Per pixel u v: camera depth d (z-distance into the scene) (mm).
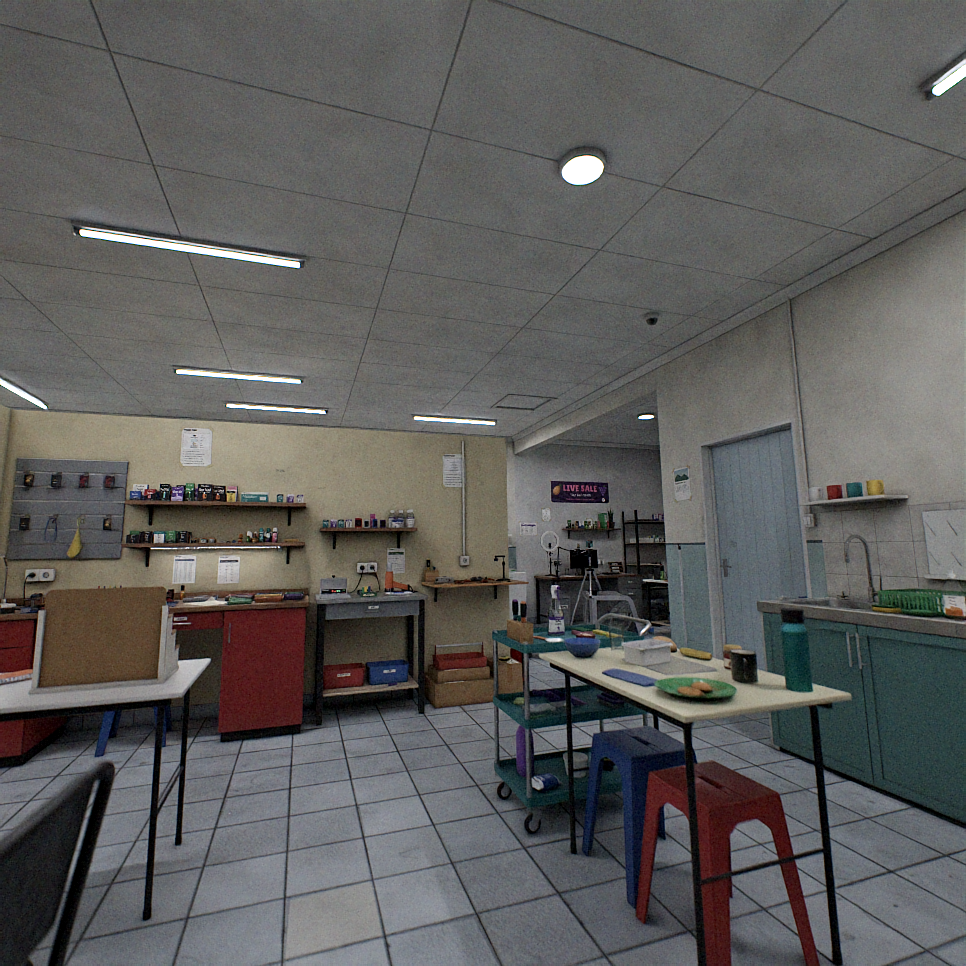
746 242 3181
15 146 2359
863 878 1890
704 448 4590
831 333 3468
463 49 1928
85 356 4877
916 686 2397
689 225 3005
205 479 4030
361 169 2529
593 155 2410
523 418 7419
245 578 4026
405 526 4470
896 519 3047
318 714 3632
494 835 2206
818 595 3497
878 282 3191
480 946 1591
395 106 2172
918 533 2936
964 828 2212
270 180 2596
